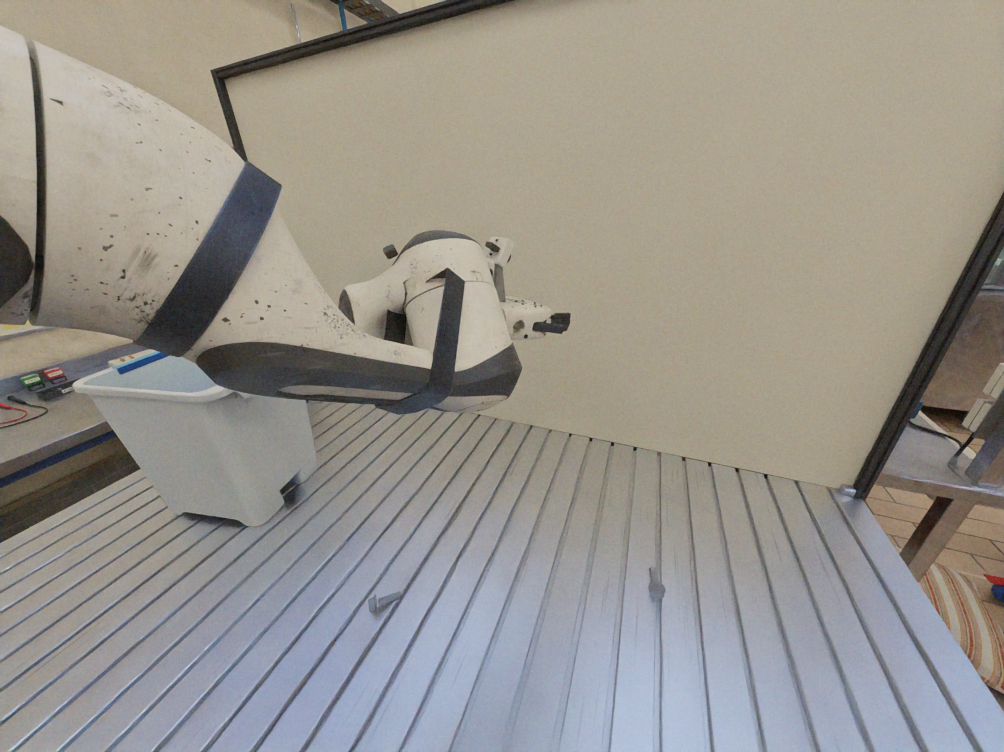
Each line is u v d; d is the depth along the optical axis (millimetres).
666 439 888
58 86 118
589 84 661
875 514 1725
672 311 762
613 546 669
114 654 537
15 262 110
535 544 680
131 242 132
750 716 445
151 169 134
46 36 1300
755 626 537
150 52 1561
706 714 457
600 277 793
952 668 481
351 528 731
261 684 505
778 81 563
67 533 748
